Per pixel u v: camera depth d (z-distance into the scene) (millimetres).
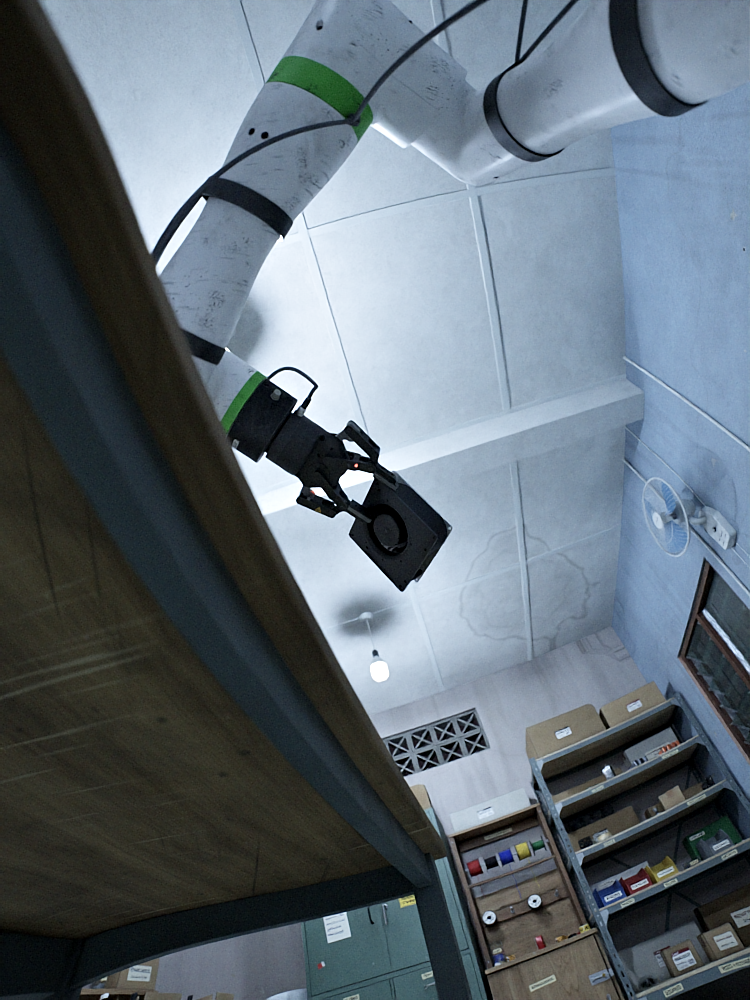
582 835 3081
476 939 2814
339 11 409
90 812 406
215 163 1952
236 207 459
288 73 423
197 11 1607
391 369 2728
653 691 3527
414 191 2229
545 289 2652
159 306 199
